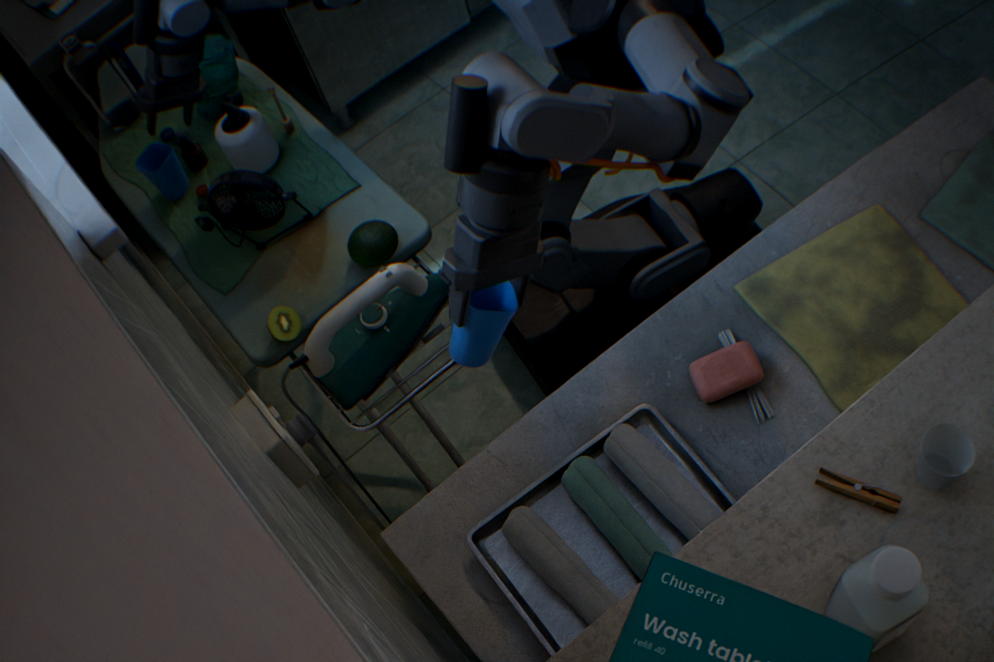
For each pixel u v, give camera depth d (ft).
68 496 0.713
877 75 7.830
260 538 1.627
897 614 2.144
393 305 4.581
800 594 2.510
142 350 2.031
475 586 4.230
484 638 4.175
